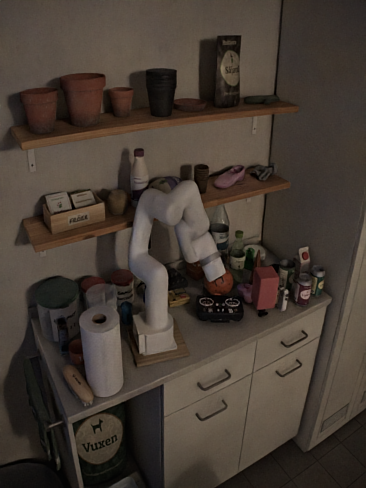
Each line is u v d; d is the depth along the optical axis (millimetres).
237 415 1732
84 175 1521
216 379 1551
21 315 1593
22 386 1717
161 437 1552
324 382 1915
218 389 1583
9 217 1426
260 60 1737
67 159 1463
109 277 1750
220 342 1512
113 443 1819
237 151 1859
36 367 1720
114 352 1234
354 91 1460
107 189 1593
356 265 1641
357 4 1361
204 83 1638
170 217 1297
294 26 1643
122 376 1319
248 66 1717
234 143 1833
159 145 1640
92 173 1535
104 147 1521
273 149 1928
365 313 1853
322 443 2193
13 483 1811
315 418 2018
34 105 1170
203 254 1485
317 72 1594
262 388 1755
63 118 1394
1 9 1166
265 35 1701
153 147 1629
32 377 1450
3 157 1339
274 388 1810
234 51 1537
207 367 1493
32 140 1166
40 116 1192
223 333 1554
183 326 1585
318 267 1731
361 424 2291
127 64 1444
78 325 1524
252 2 1607
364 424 2290
